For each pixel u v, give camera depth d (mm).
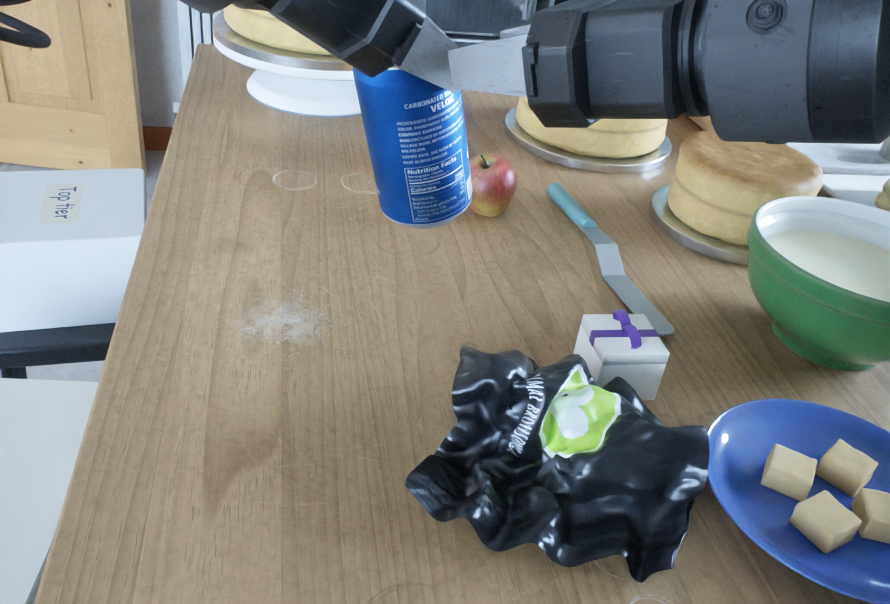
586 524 493
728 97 340
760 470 551
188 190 811
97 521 460
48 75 2562
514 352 534
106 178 1089
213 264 701
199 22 2675
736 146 862
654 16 343
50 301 987
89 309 1010
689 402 616
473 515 467
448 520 470
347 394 577
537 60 362
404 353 626
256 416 547
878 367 686
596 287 744
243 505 482
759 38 322
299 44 941
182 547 452
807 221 744
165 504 476
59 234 956
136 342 599
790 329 654
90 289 995
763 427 583
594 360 597
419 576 454
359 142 965
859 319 604
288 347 615
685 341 685
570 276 755
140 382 563
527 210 863
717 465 538
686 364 657
